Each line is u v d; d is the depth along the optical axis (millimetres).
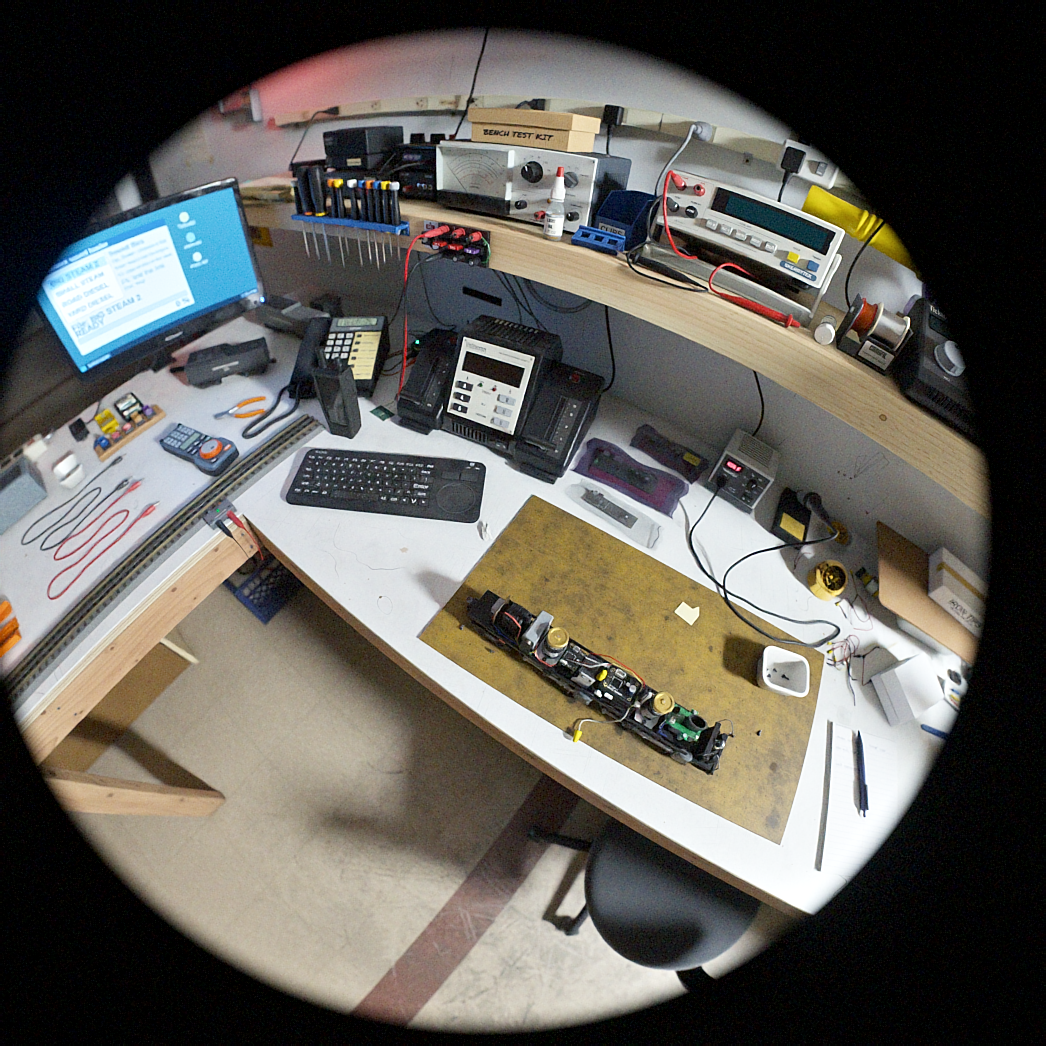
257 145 962
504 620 523
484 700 526
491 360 699
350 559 645
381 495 705
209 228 680
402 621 588
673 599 621
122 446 789
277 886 957
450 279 983
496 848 1089
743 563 670
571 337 903
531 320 935
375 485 718
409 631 579
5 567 577
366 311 1165
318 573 627
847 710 505
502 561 652
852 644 574
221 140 1017
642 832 488
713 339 450
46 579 574
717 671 550
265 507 699
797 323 384
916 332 327
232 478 722
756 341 416
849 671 540
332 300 1071
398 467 742
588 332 868
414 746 1275
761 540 703
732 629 591
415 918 944
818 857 380
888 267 417
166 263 668
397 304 1157
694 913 604
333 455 758
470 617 559
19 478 616
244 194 730
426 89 624
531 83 529
